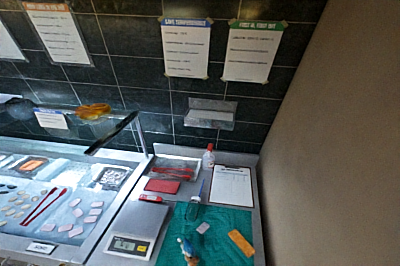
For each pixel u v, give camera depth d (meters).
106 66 0.949
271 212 0.819
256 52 0.791
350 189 0.382
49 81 1.076
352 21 0.477
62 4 0.765
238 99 0.975
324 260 0.422
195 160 1.140
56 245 0.710
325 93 0.546
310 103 0.631
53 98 1.171
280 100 0.943
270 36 0.740
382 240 0.295
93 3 0.749
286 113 0.854
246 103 0.986
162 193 0.926
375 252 0.304
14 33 0.893
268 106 0.979
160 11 0.735
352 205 0.369
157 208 0.799
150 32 0.797
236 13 0.702
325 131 0.511
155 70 0.924
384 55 0.357
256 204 0.891
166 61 0.880
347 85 0.451
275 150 0.918
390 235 0.284
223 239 0.740
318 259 0.444
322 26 0.644
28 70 1.041
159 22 0.764
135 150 1.450
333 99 0.500
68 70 1.001
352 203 0.370
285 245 0.628
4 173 1.143
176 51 0.839
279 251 0.666
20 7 0.802
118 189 1.069
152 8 0.731
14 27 0.871
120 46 0.862
